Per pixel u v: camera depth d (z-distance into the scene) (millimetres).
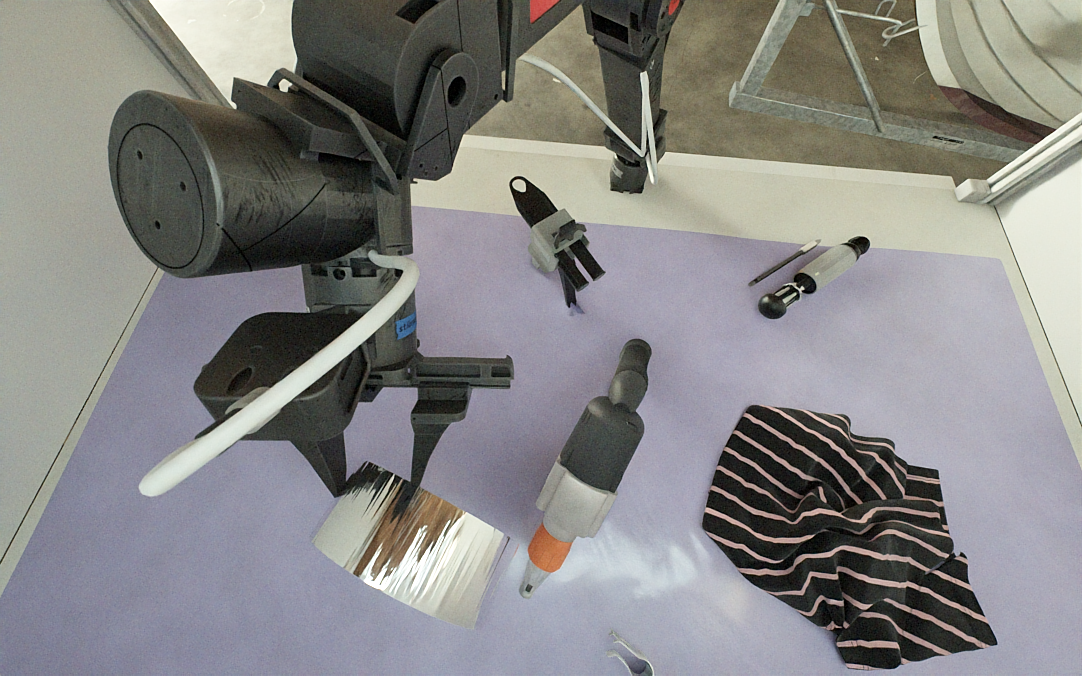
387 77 162
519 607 456
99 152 524
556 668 435
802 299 608
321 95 166
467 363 244
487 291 606
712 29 2060
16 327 460
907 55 2005
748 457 516
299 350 156
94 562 467
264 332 162
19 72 442
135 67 557
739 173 700
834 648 445
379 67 162
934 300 611
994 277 627
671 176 696
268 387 142
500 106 1833
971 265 635
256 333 161
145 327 577
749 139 1778
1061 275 581
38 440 490
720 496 493
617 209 668
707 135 1784
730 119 1822
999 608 462
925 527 474
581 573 469
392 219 208
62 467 506
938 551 454
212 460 510
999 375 567
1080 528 494
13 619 445
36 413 486
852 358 574
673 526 489
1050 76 996
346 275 203
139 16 530
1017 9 914
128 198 150
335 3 164
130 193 149
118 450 513
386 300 124
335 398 149
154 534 478
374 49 161
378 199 193
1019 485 512
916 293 615
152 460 509
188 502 492
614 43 370
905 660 440
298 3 169
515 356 568
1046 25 907
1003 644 449
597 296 605
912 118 1346
